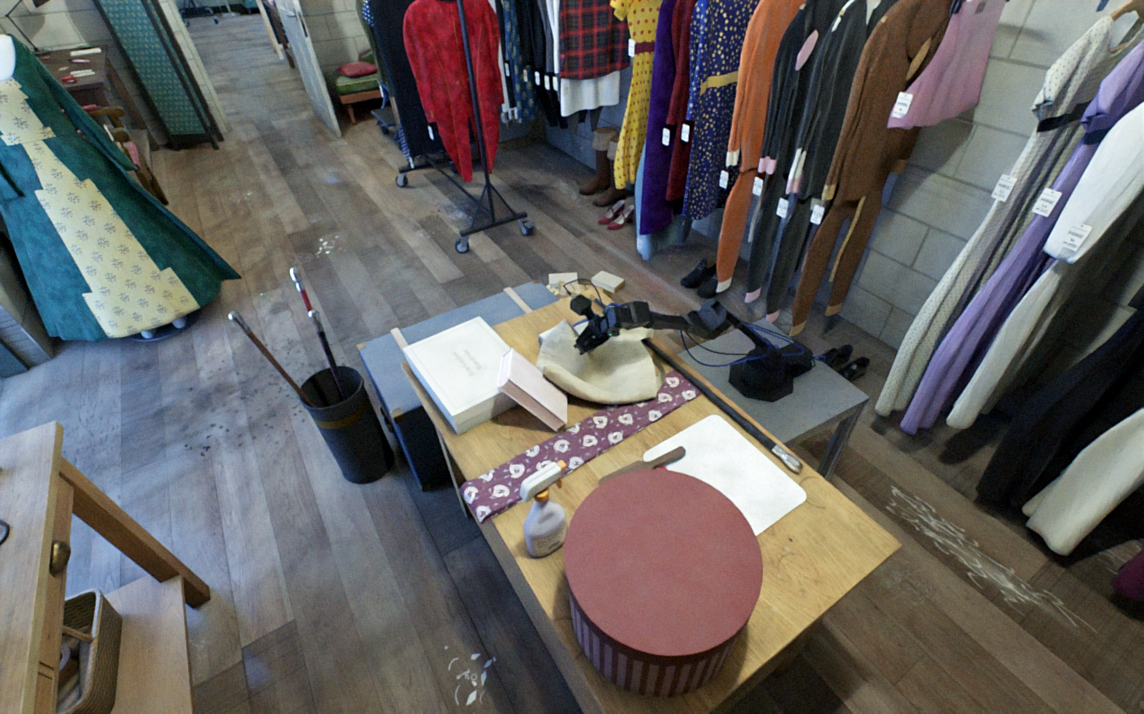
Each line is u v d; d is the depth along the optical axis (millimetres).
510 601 1868
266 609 1861
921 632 1768
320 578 1941
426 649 1755
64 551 1212
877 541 1153
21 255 2585
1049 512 1849
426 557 1994
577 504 1234
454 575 1942
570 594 900
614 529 943
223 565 1985
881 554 1131
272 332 3012
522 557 1140
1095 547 1978
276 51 7986
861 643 1746
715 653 826
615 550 914
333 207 4159
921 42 1762
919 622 1792
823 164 2125
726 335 1917
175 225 2879
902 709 1607
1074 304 1759
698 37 2280
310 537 2063
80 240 2558
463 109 3231
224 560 1999
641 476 1025
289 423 2502
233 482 2260
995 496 1928
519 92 3729
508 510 1226
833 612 1820
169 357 2868
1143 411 1511
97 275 2641
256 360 2837
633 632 814
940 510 2103
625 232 3788
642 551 911
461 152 3388
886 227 2595
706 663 858
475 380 1431
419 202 4198
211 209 4172
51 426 1362
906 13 1657
